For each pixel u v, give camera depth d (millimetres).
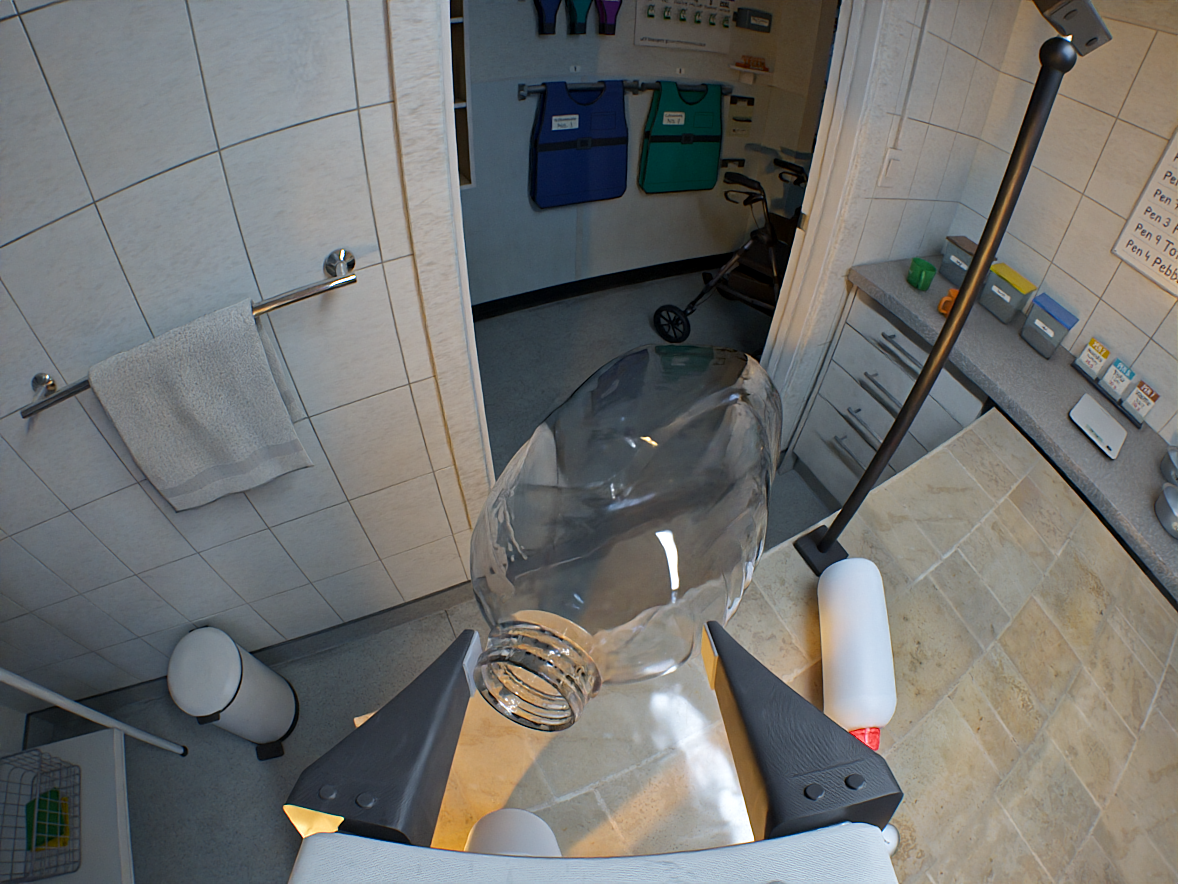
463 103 1551
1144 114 635
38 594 684
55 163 344
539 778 448
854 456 1462
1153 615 508
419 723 115
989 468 759
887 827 309
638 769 457
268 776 1048
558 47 1715
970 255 1165
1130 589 552
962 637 540
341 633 1346
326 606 1227
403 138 587
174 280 548
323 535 1048
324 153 557
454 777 441
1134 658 464
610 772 455
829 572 557
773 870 64
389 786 92
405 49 496
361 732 109
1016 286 1054
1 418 469
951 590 593
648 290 2801
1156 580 610
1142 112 637
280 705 1113
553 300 2677
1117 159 748
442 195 678
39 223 371
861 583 519
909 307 1124
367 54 488
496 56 1645
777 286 1934
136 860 758
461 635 160
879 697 422
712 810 422
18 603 661
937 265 1359
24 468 537
